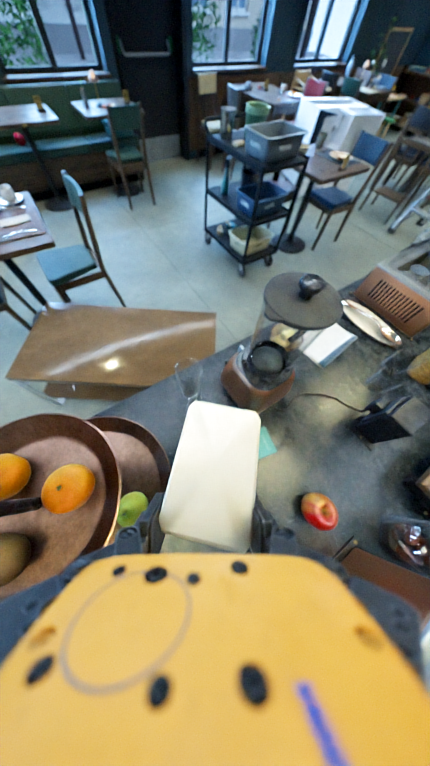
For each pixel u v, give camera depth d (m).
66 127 2.573
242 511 0.124
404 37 3.965
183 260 2.323
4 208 1.241
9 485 0.254
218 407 0.159
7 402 1.483
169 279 2.166
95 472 0.295
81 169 2.716
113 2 2.298
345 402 0.614
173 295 2.060
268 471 0.517
